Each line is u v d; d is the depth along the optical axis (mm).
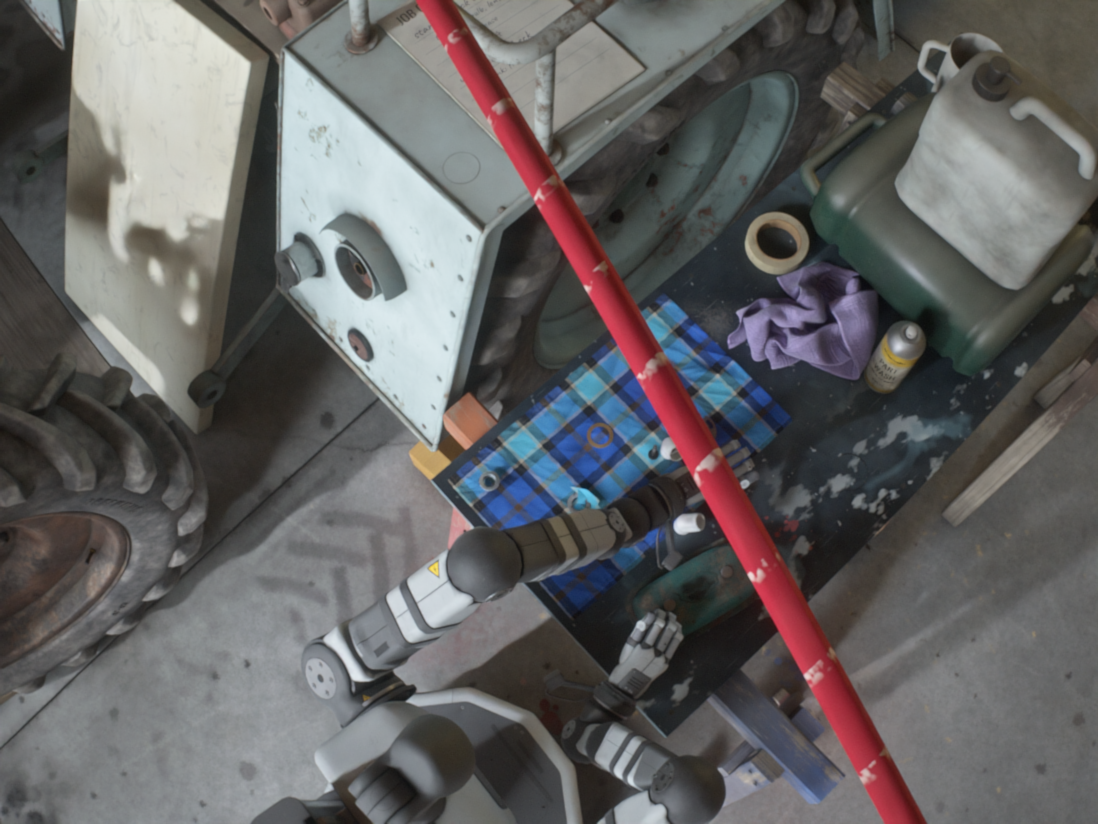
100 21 2136
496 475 1791
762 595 359
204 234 2235
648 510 1609
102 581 2268
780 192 1971
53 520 2056
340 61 1602
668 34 1611
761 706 1696
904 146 1791
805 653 349
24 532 2101
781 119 2293
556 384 1852
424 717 1167
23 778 2405
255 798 2403
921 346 1693
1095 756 2399
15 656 2275
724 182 2496
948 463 2654
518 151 401
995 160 1494
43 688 2482
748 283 1911
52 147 2450
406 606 1407
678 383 377
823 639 352
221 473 2665
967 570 2564
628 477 1797
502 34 1609
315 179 1770
